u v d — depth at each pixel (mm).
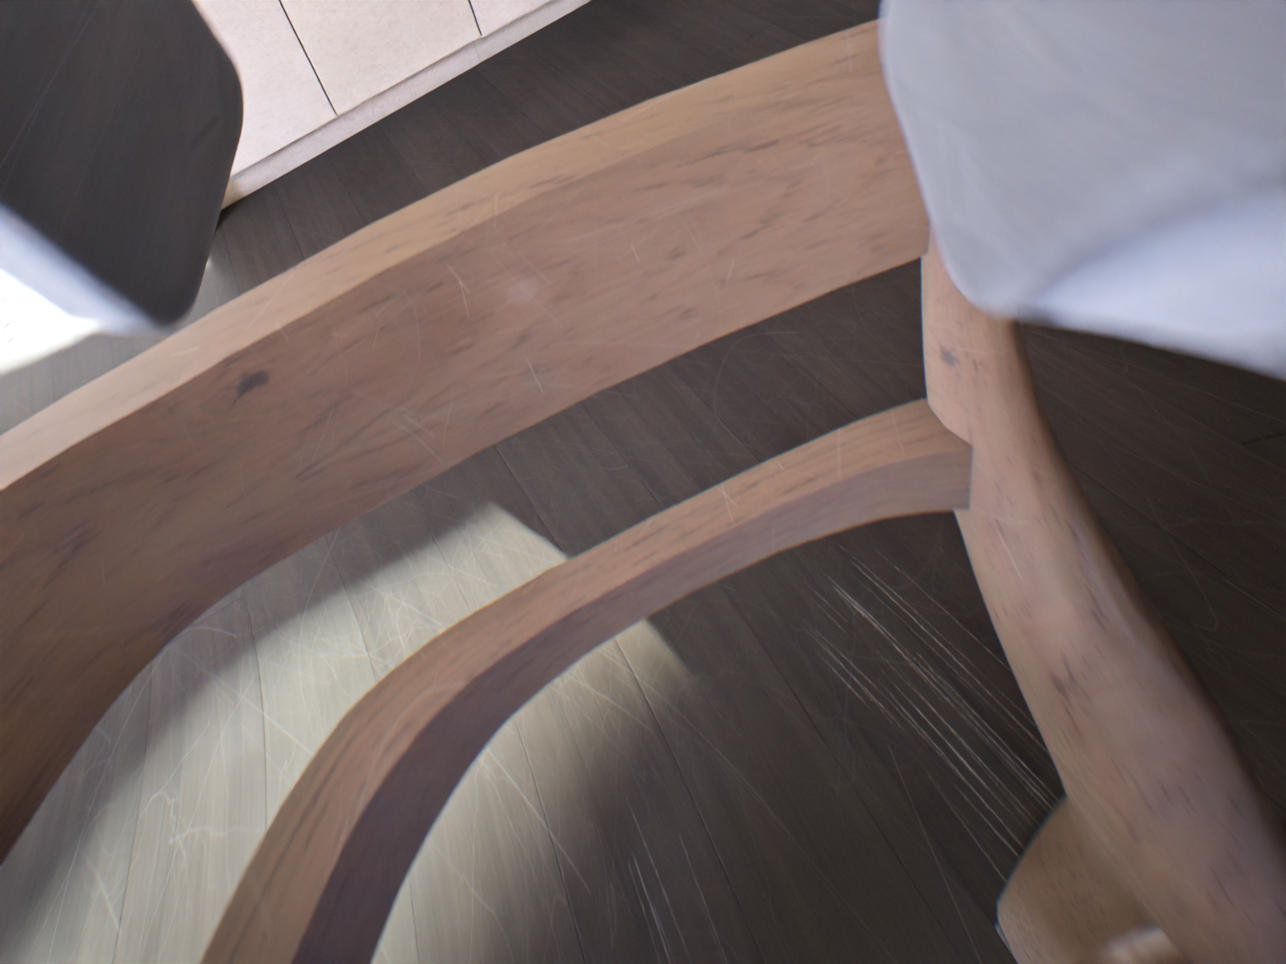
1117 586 283
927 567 726
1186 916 352
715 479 840
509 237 213
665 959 649
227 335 203
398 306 212
